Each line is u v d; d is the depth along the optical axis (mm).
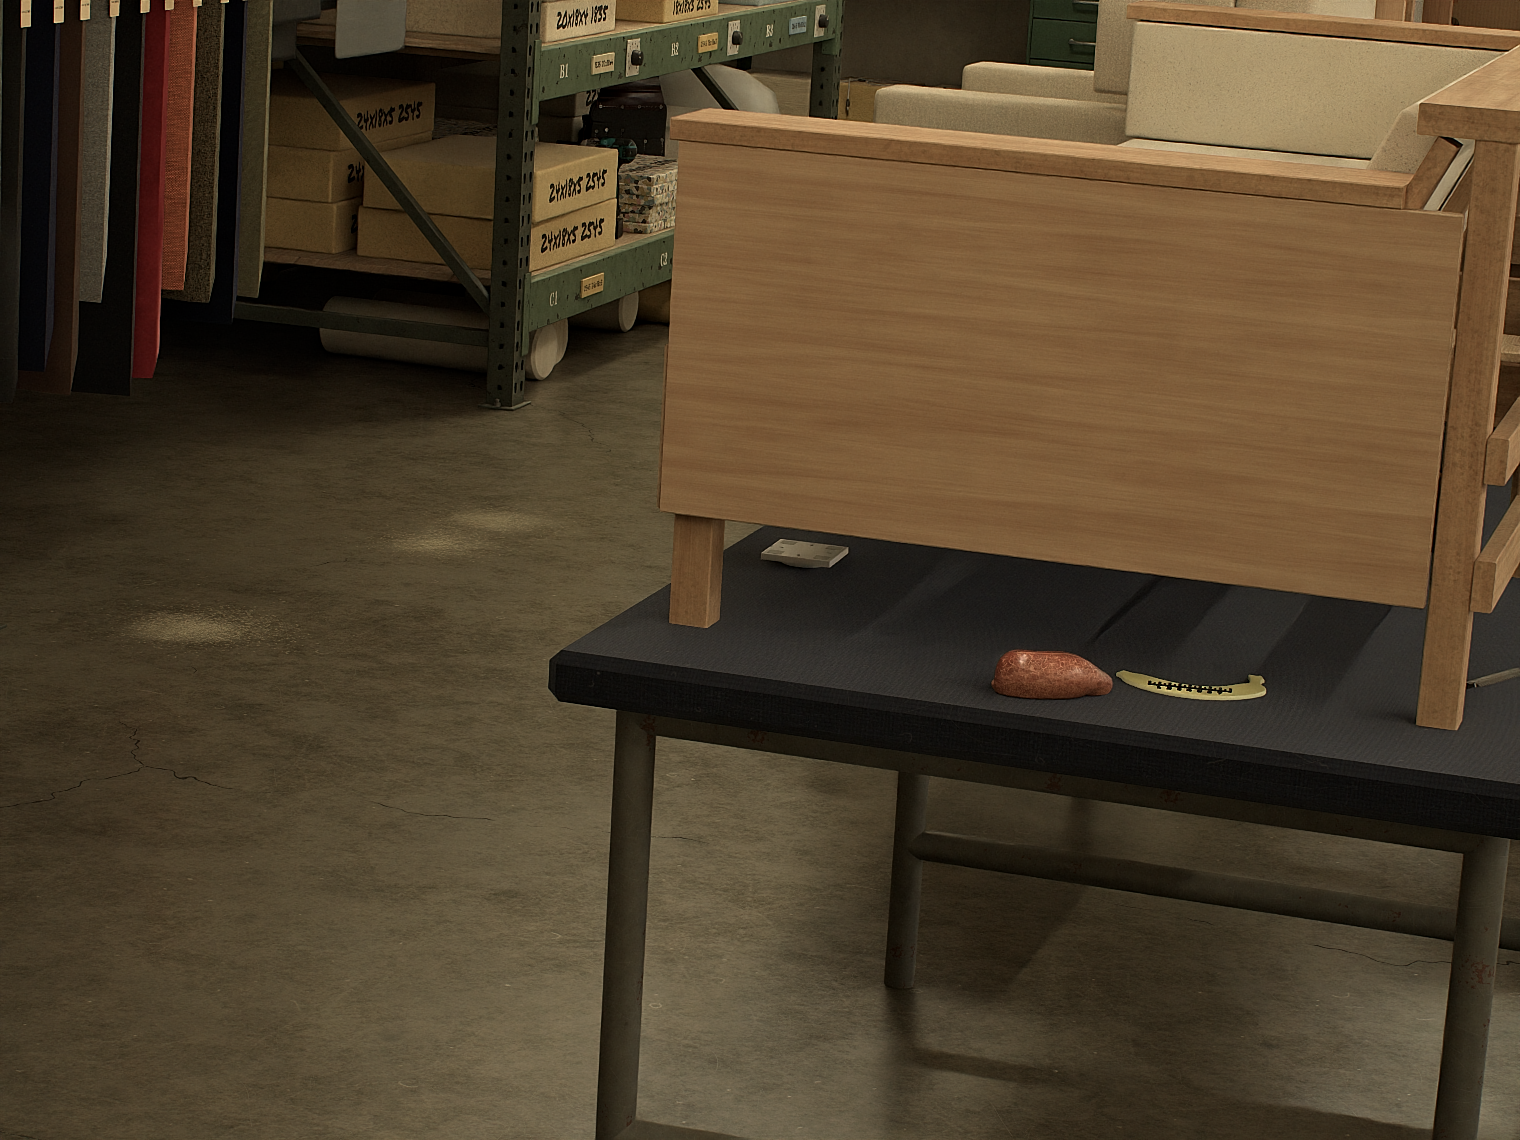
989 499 3547
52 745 5690
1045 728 3421
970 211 3494
